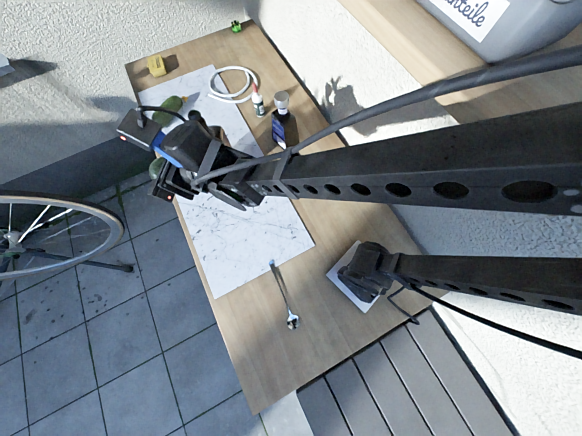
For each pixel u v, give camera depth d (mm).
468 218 411
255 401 465
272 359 490
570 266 139
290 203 610
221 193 282
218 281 544
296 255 562
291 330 508
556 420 441
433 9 192
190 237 586
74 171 1287
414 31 192
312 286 539
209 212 606
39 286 1306
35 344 1202
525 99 165
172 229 1409
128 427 1074
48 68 852
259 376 479
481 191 93
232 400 1103
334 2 464
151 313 1245
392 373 615
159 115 666
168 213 1446
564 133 71
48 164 1176
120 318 1239
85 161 1266
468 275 198
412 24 195
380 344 655
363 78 493
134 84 776
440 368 617
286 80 768
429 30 192
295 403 1094
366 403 593
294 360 488
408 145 116
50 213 1462
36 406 1108
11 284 1313
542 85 169
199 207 611
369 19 211
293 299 530
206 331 1210
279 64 795
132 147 1338
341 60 534
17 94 872
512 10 147
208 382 1130
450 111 181
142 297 1275
